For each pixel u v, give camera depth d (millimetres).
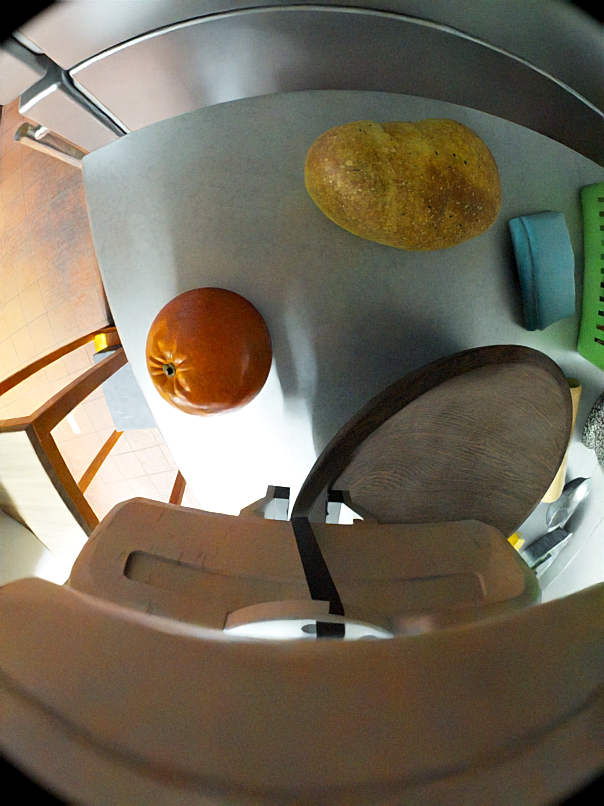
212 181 122
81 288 795
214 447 198
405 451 216
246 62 104
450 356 126
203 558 93
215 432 192
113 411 792
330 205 116
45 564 239
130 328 150
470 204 106
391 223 114
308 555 94
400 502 242
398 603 81
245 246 144
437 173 95
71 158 160
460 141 89
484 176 101
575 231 163
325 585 75
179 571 86
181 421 184
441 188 99
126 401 788
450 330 189
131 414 810
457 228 117
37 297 745
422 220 110
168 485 1254
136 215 121
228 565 92
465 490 248
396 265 163
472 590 83
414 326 184
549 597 511
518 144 124
